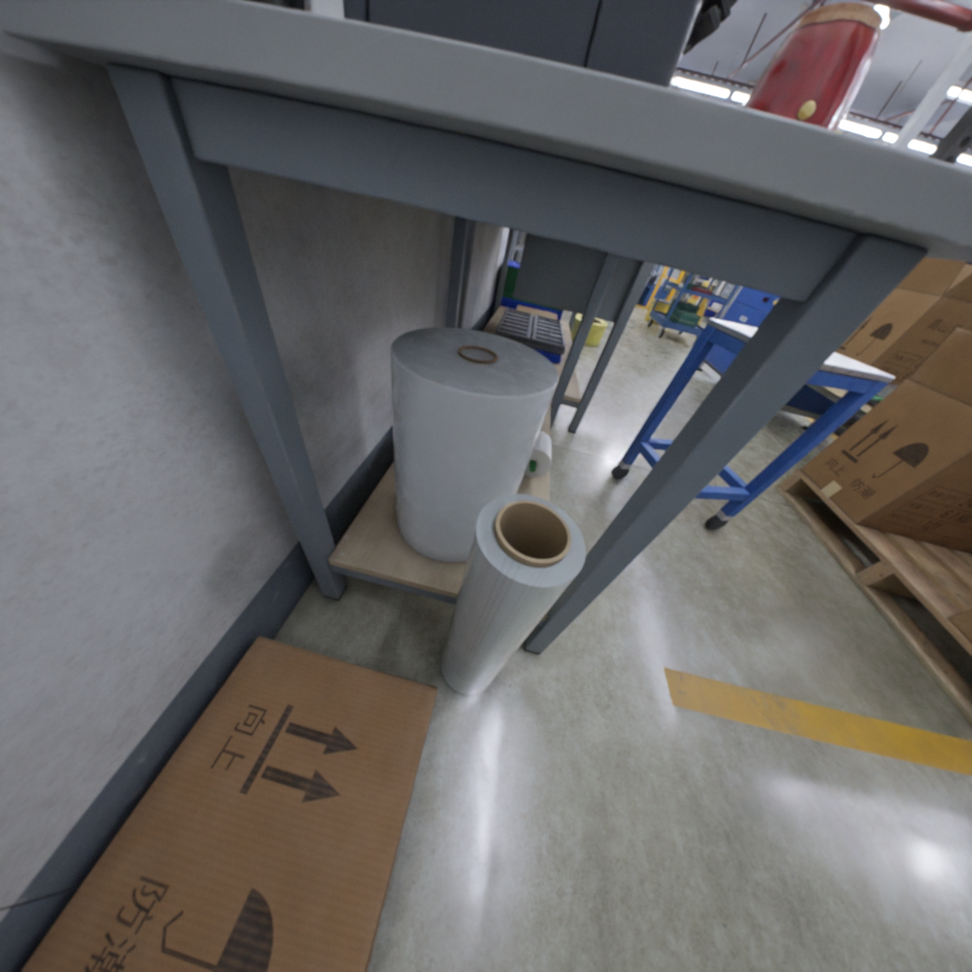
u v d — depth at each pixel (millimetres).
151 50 153
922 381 1003
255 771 412
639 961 402
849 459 1167
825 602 957
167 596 363
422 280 917
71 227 213
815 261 187
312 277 467
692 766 581
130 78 182
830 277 188
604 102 139
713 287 7177
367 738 459
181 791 385
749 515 1237
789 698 710
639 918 431
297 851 367
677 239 193
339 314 559
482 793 504
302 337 481
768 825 532
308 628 644
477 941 394
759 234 184
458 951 385
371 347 713
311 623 652
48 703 268
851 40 192
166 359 299
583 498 1130
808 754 628
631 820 509
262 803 391
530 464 836
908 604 1015
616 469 1221
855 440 1163
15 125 178
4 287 191
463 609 391
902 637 895
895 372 1450
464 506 499
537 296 1164
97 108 209
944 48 3797
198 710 457
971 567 1041
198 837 360
